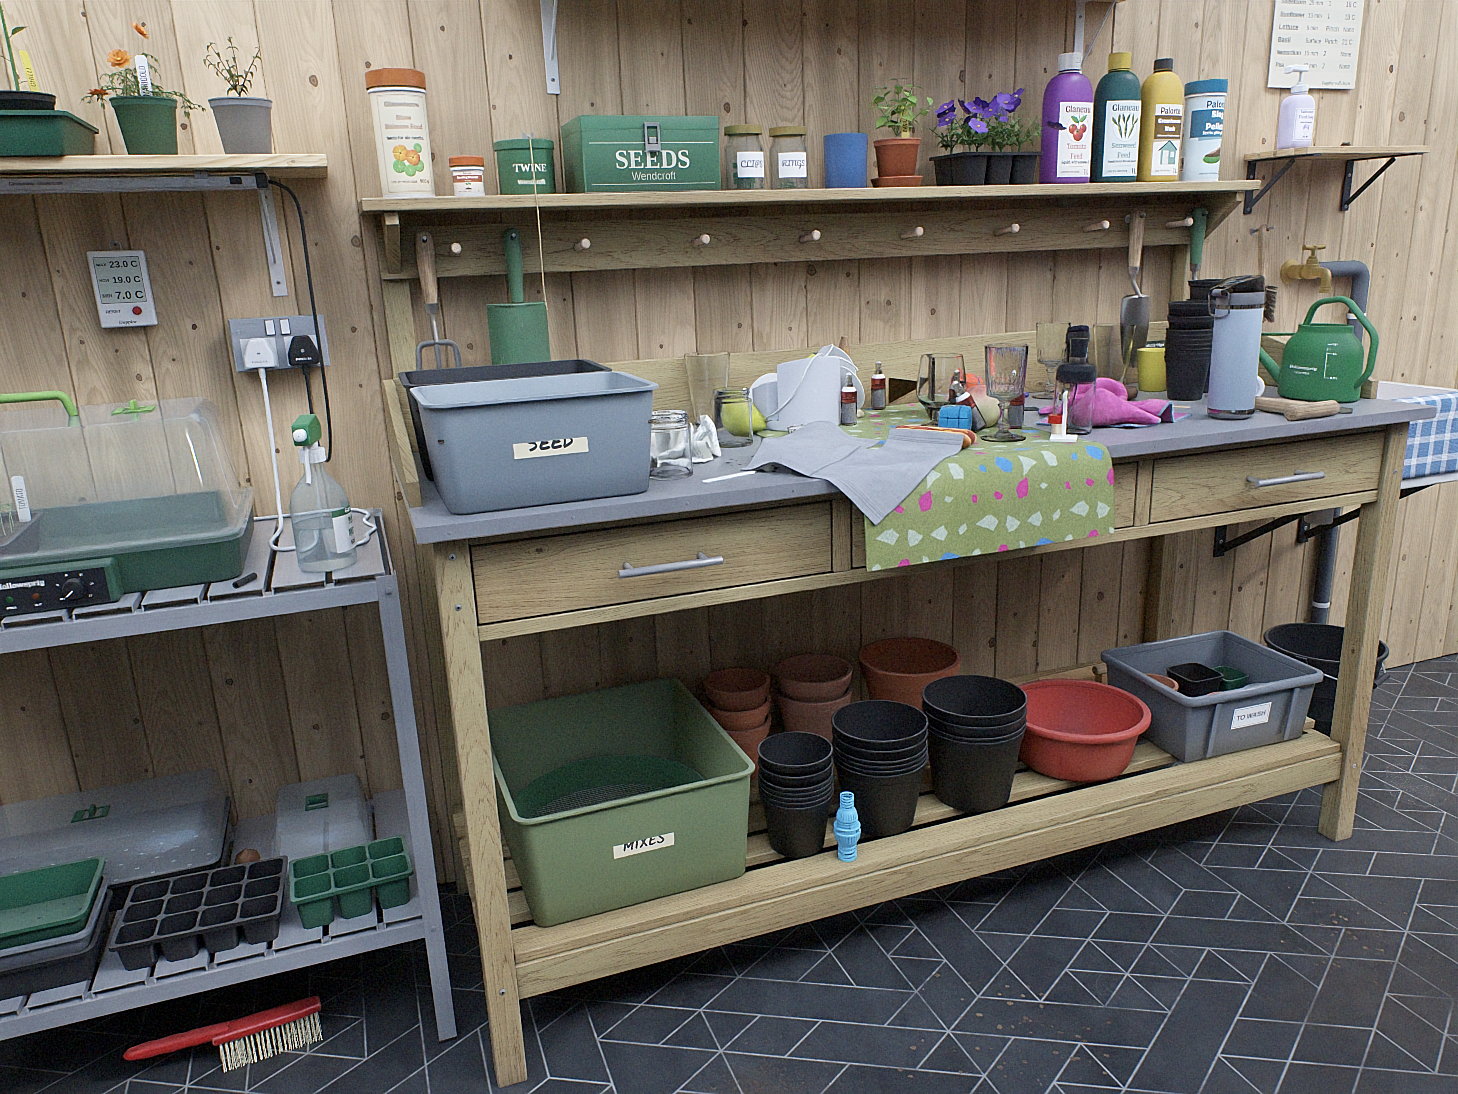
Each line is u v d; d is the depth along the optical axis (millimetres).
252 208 1801
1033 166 2118
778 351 2129
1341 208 2629
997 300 2357
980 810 2005
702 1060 1728
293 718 2039
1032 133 2283
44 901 1682
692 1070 1708
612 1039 1781
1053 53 2254
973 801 1998
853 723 2017
